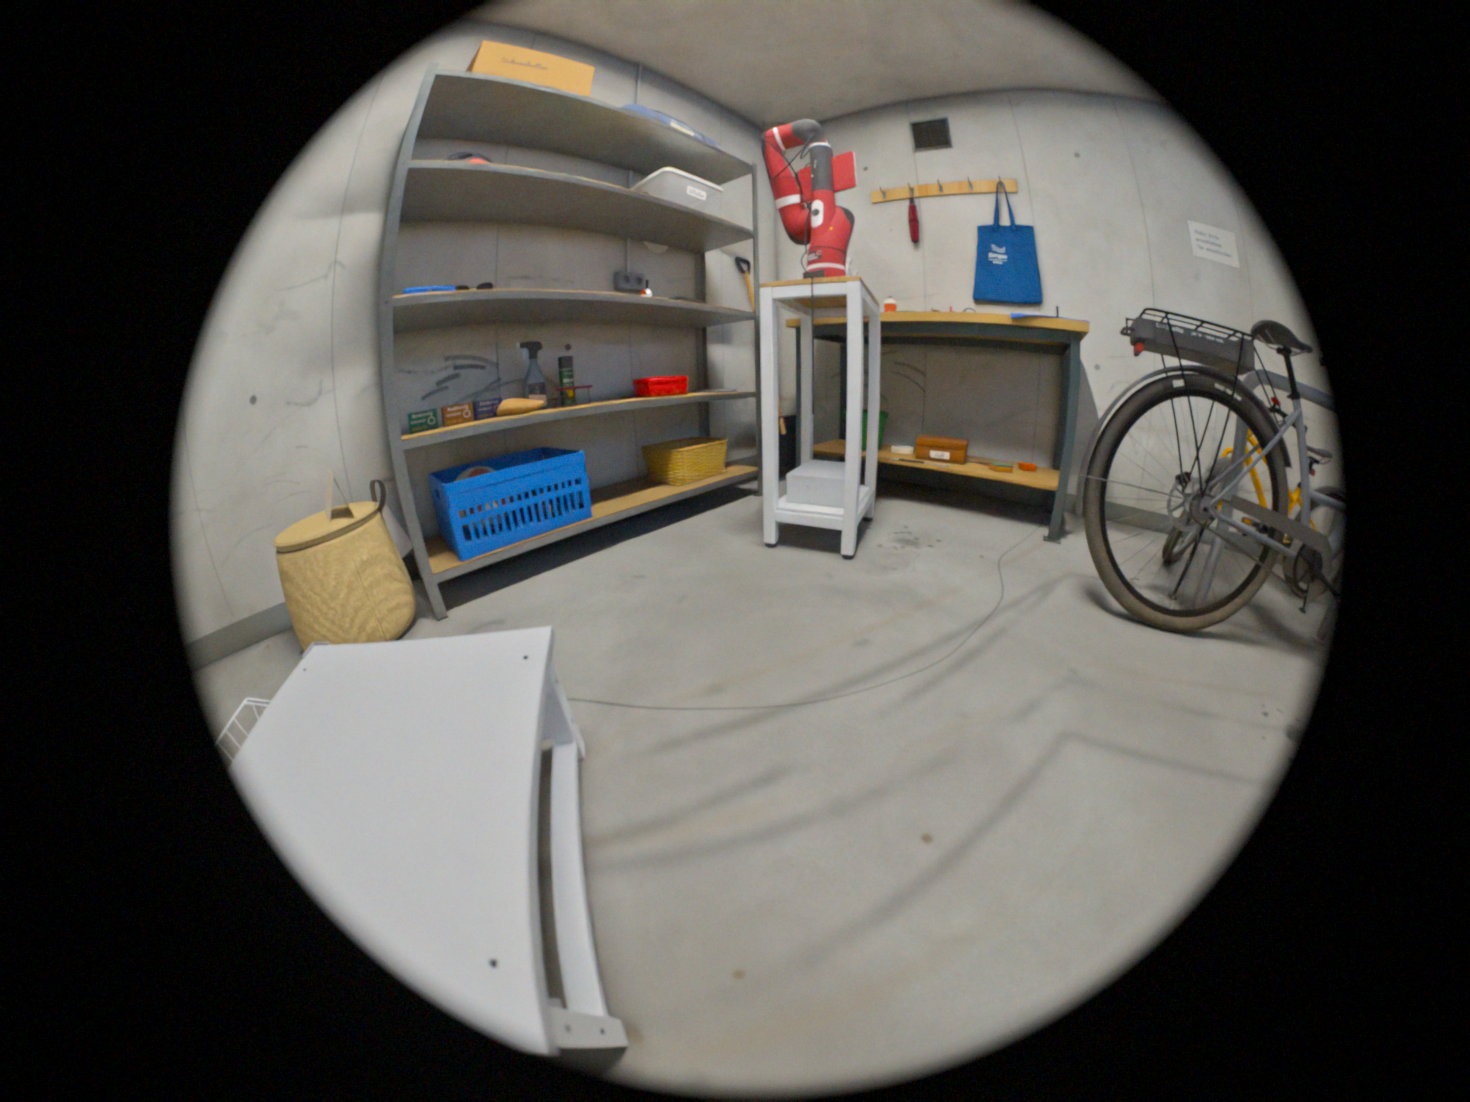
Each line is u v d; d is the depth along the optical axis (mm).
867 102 1479
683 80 1292
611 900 328
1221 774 283
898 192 1691
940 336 1824
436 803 221
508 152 922
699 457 1725
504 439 1318
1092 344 1391
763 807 487
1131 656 668
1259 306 659
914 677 744
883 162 1668
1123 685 592
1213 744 350
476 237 990
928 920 289
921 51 927
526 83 598
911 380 2060
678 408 1982
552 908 298
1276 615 571
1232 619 656
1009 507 1783
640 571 1232
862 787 510
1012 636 832
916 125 1447
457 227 917
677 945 279
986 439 1894
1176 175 691
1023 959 194
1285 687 332
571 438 1552
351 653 381
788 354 2492
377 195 623
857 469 1179
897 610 989
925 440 1747
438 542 1092
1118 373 1347
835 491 1312
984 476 1527
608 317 1429
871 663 798
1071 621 850
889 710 664
